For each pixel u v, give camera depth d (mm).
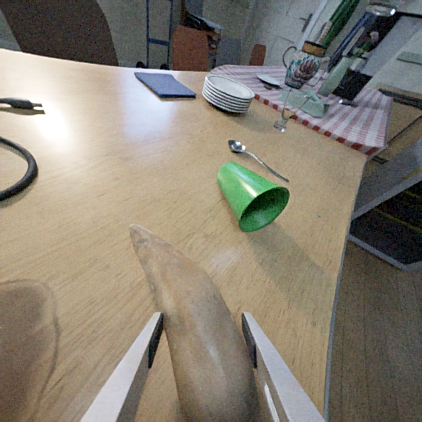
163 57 2804
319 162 530
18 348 146
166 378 153
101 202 242
